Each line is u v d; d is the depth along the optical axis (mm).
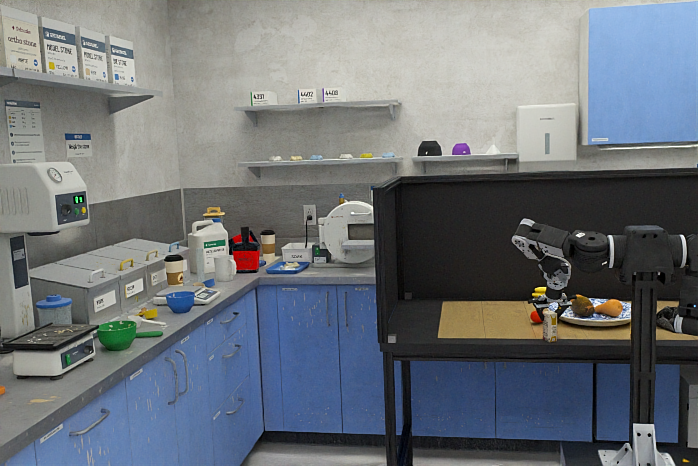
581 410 3218
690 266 2007
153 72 3728
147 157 3644
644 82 3269
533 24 3605
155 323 2497
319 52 3809
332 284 3334
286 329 3403
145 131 3626
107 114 3247
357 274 3323
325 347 3383
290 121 3890
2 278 2275
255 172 3898
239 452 3124
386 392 2529
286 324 3400
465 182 3074
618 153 3625
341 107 3831
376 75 3775
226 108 3941
